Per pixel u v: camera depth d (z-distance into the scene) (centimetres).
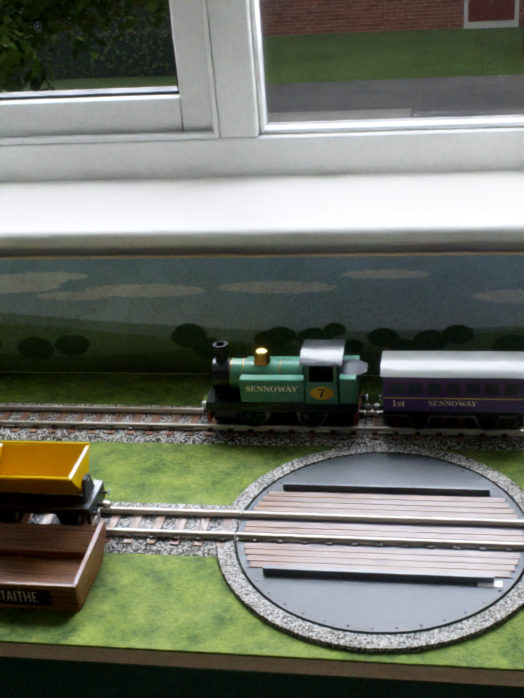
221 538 103.9
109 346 135.8
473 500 106.5
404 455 114.8
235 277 128.4
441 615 92.3
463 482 109.6
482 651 88.8
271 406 118.7
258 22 135.2
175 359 135.2
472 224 120.9
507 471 111.6
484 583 95.4
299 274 126.9
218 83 137.2
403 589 95.7
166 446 121.0
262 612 94.4
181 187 140.3
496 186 131.5
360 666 89.2
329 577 97.9
